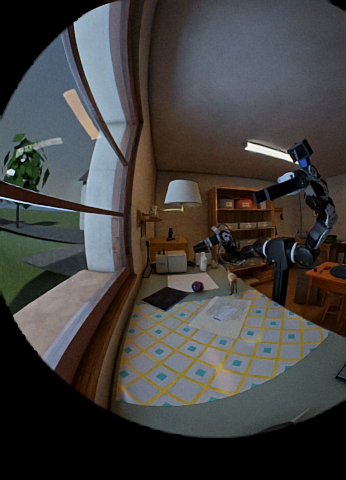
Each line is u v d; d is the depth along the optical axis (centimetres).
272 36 33.1
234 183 293.9
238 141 158.6
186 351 28.9
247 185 304.5
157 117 106.6
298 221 352.9
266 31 30.6
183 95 84.7
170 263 105.6
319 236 45.2
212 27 31.2
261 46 41.8
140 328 36.5
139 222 95.9
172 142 154.9
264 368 20.0
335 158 173.8
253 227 255.8
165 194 244.1
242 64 57.5
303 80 60.5
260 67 58.2
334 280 92.7
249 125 126.0
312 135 127.9
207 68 61.3
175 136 142.7
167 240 157.9
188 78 68.7
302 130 122.6
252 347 30.3
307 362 17.2
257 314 50.3
